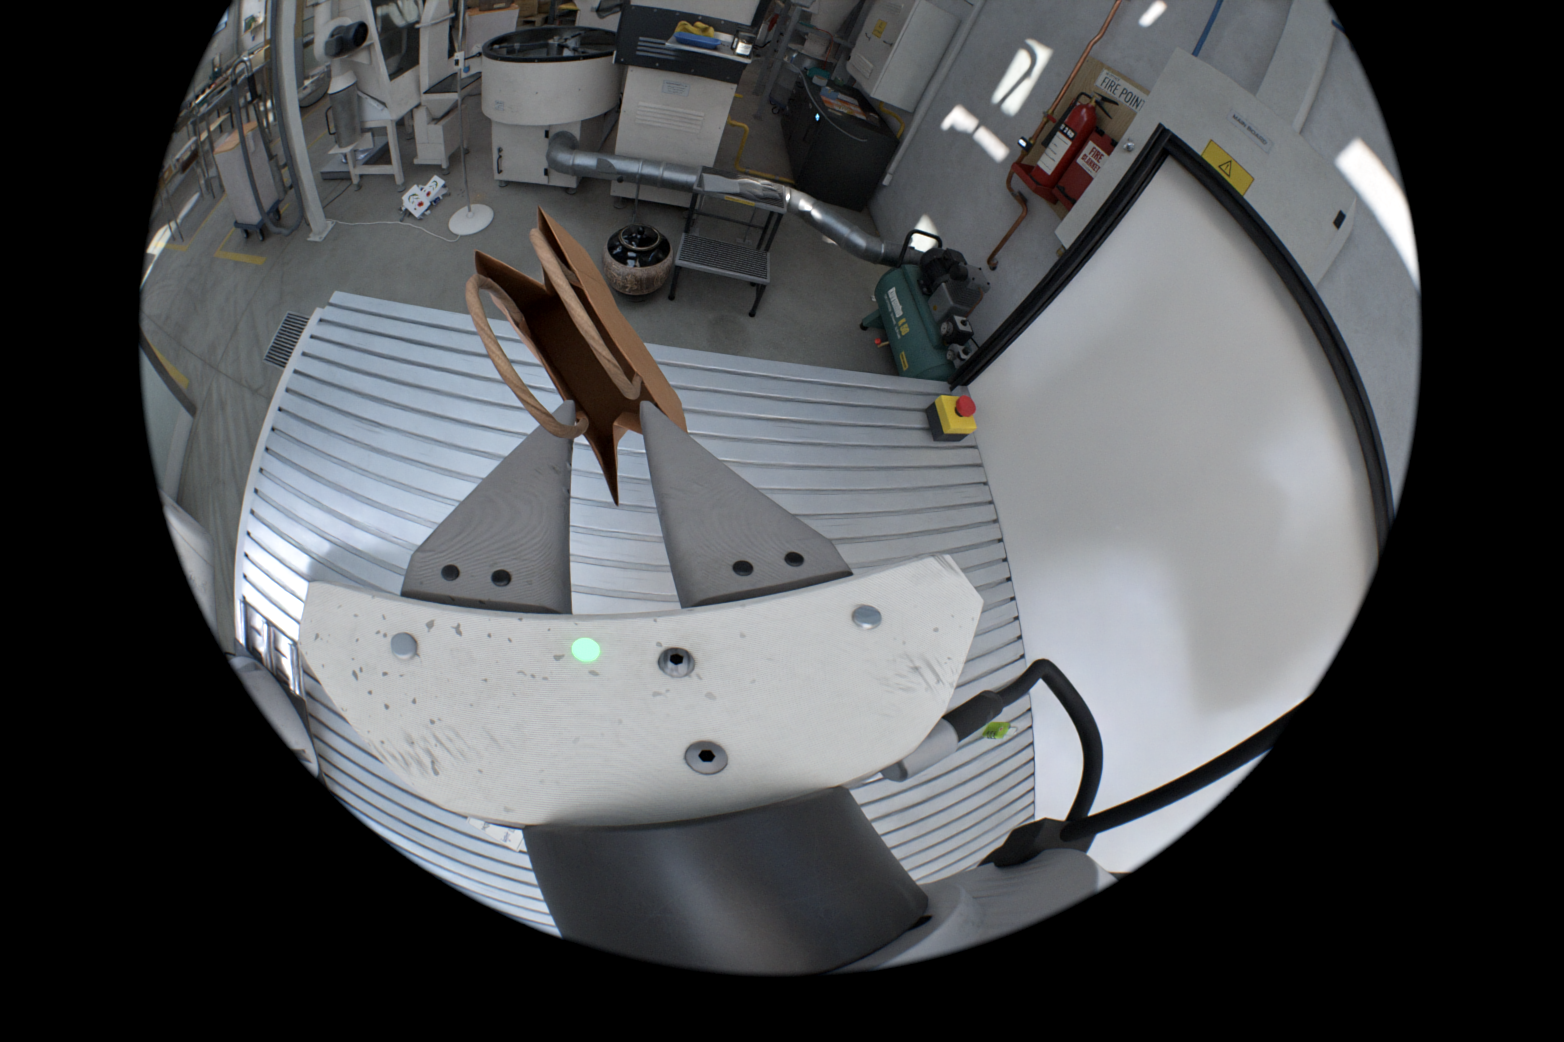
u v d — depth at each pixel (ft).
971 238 5.843
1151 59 2.483
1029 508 1.889
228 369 1.684
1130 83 2.847
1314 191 0.755
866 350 6.260
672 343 5.194
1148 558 1.097
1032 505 1.875
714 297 5.933
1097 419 1.599
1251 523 0.647
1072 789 0.675
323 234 3.788
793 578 0.264
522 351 1.822
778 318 6.080
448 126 5.159
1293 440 0.547
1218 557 0.748
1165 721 0.530
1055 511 1.713
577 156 5.218
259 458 0.705
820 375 2.369
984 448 2.348
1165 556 1.014
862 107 8.552
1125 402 1.454
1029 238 4.689
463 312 4.315
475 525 0.232
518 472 0.313
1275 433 0.646
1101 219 1.606
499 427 1.550
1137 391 1.396
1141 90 2.721
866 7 10.488
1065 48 3.750
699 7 4.049
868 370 6.009
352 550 0.878
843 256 7.658
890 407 2.407
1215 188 0.925
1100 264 1.679
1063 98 3.916
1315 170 0.695
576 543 1.386
